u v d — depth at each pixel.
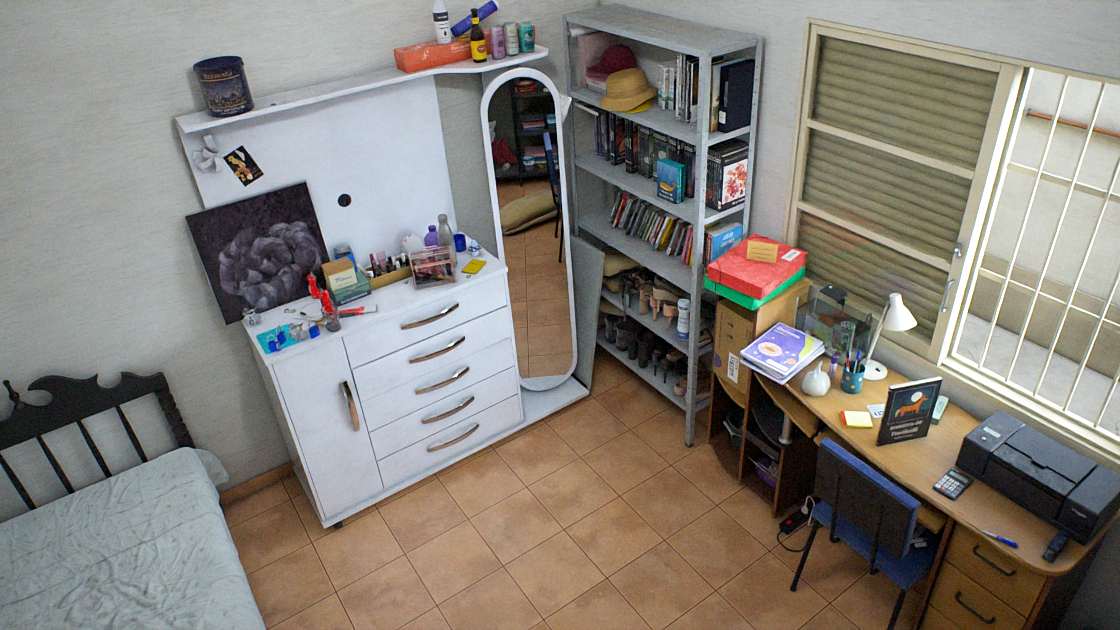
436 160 3.391
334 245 3.272
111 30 2.505
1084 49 1.954
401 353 3.190
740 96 2.863
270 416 3.503
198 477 3.038
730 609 2.940
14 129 2.460
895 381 2.805
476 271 3.290
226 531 2.922
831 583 3.011
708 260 3.215
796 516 3.278
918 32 2.324
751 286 2.854
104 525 2.834
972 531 2.234
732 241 3.216
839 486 2.502
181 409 3.227
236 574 2.623
